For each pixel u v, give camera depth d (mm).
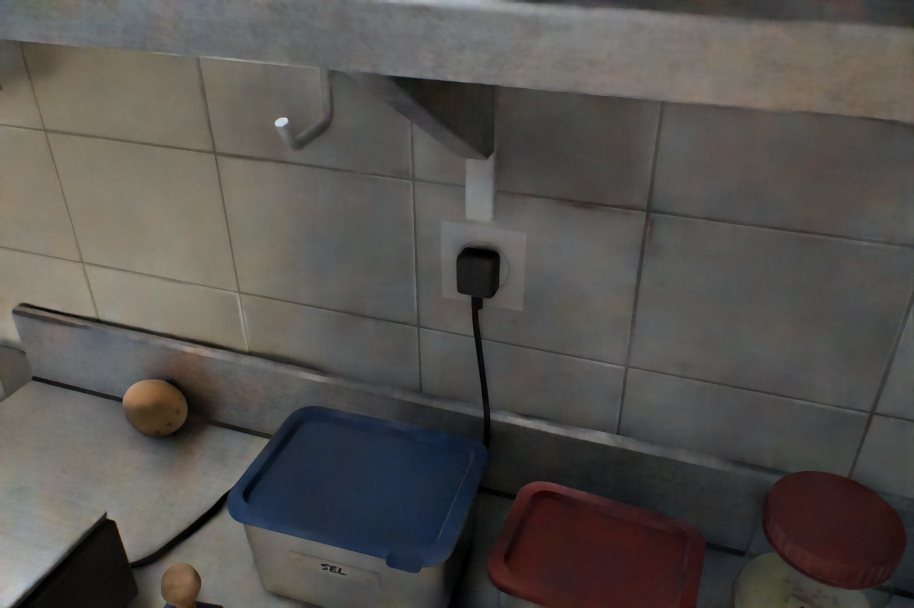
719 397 669
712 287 620
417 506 625
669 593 582
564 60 311
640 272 637
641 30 296
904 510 638
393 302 735
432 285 710
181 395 848
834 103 287
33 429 867
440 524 608
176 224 777
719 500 696
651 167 589
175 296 828
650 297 643
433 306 721
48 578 573
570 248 645
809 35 278
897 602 672
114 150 755
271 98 668
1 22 395
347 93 641
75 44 387
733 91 296
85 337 878
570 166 609
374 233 703
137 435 858
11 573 562
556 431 720
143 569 699
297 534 598
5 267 897
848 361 613
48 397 917
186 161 733
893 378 608
